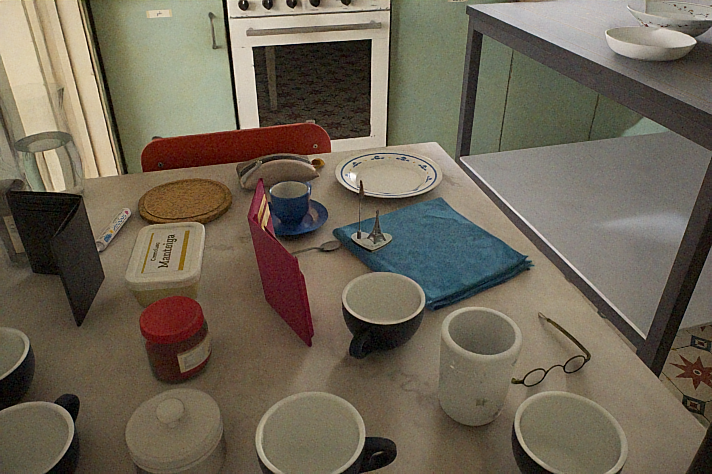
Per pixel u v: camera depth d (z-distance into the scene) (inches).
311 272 31.38
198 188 38.79
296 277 24.10
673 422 22.80
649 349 57.15
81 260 27.87
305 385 24.51
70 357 25.86
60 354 26.02
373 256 31.83
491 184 85.14
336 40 85.43
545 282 30.63
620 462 18.56
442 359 21.71
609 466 19.79
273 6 80.95
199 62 83.69
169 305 24.76
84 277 28.25
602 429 20.52
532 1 91.46
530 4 83.23
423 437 22.25
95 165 82.33
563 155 93.85
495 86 97.74
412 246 32.70
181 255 29.34
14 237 30.55
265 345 26.57
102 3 76.56
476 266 31.05
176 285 27.62
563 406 21.26
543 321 27.98
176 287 27.68
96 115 79.18
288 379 24.79
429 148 45.32
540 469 18.59
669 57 56.68
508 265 31.17
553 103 102.36
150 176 41.19
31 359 23.12
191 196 37.84
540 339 26.90
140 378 24.81
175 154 43.04
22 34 70.21
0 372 24.47
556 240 72.29
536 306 28.94
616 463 18.61
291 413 21.18
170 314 24.22
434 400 23.81
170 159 43.09
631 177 87.18
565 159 92.55
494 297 29.55
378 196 37.10
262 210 28.67
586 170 89.18
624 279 65.39
